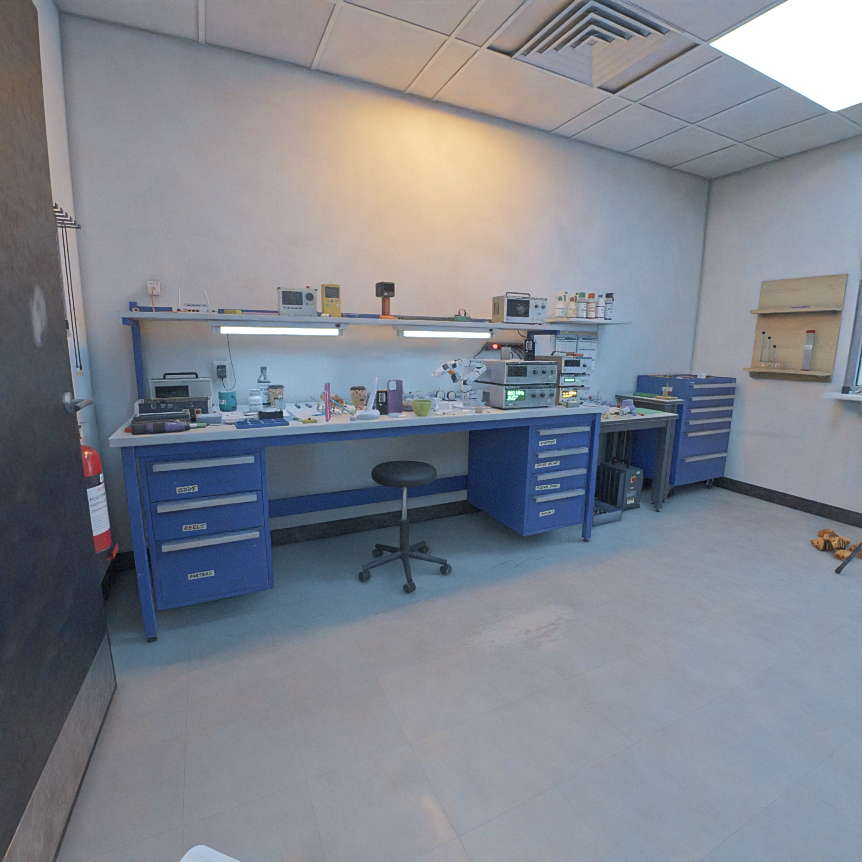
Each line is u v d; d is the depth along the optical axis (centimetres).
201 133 214.4
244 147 223.4
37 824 91.2
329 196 245.3
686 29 193.4
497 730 138.8
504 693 154.2
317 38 205.5
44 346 114.6
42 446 110.5
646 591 220.1
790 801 114.4
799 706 146.8
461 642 181.2
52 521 113.2
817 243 308.9
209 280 227.2
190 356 229.5
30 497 102.6
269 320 212.6
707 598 213.6
